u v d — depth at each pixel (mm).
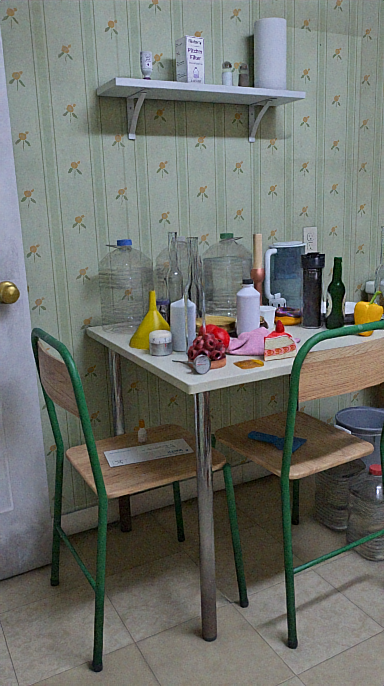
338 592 1687
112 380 1906
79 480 2022
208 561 1457
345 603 1640
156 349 1507
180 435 1732
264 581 1748
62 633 1562
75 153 1796
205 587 1476
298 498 2018
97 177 1844
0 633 1570
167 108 1911
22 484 1758
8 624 1603
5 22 1630
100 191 1857
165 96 1840
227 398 2261
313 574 1772
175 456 1589
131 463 1551
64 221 1821
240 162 2083
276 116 2118
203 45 1789
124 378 2029
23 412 1716
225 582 1750
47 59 1703
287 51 2087
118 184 1881
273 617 1595
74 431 1977
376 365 1456
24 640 1541
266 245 2209
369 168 2381
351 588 1702
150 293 1616
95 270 1901
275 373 1376
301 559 1849
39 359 1559
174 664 1443
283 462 1414
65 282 1860
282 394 2393
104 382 1995
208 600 1484
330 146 2263
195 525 2068
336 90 2224
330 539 1953
